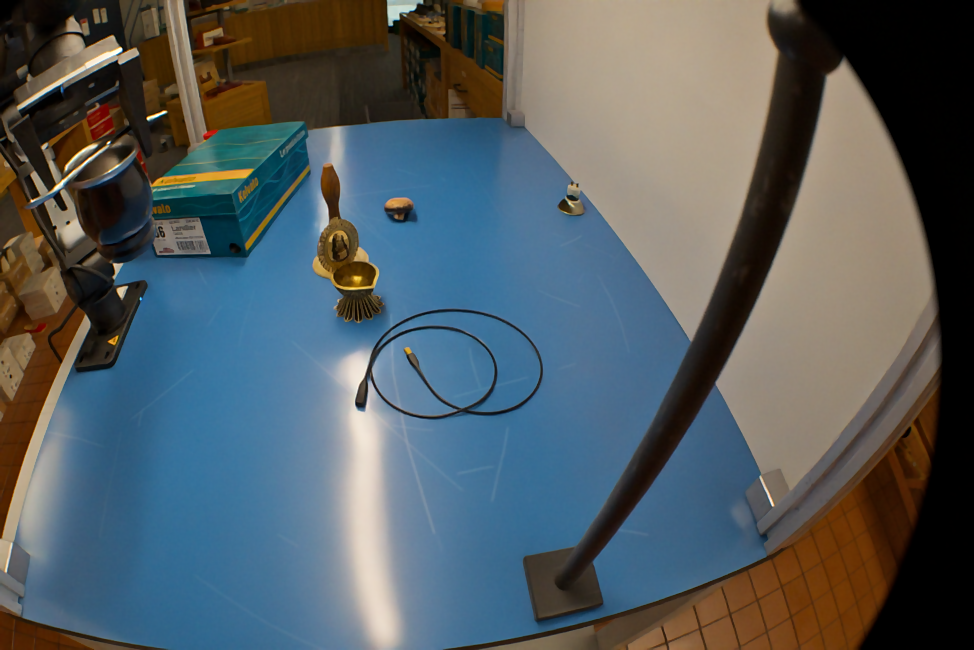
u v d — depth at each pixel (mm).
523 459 463
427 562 395
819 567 946
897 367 197
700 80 416
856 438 246
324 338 591
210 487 450
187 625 348
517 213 786
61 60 247
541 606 349
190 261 734
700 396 173
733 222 434
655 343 564
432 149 995
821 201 287
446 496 440
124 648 485
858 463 239
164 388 543
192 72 949
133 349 595
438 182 874
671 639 923
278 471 463
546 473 450
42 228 456
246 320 622
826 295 305
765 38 280
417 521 423
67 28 244
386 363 558
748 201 118
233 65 5525
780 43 76
